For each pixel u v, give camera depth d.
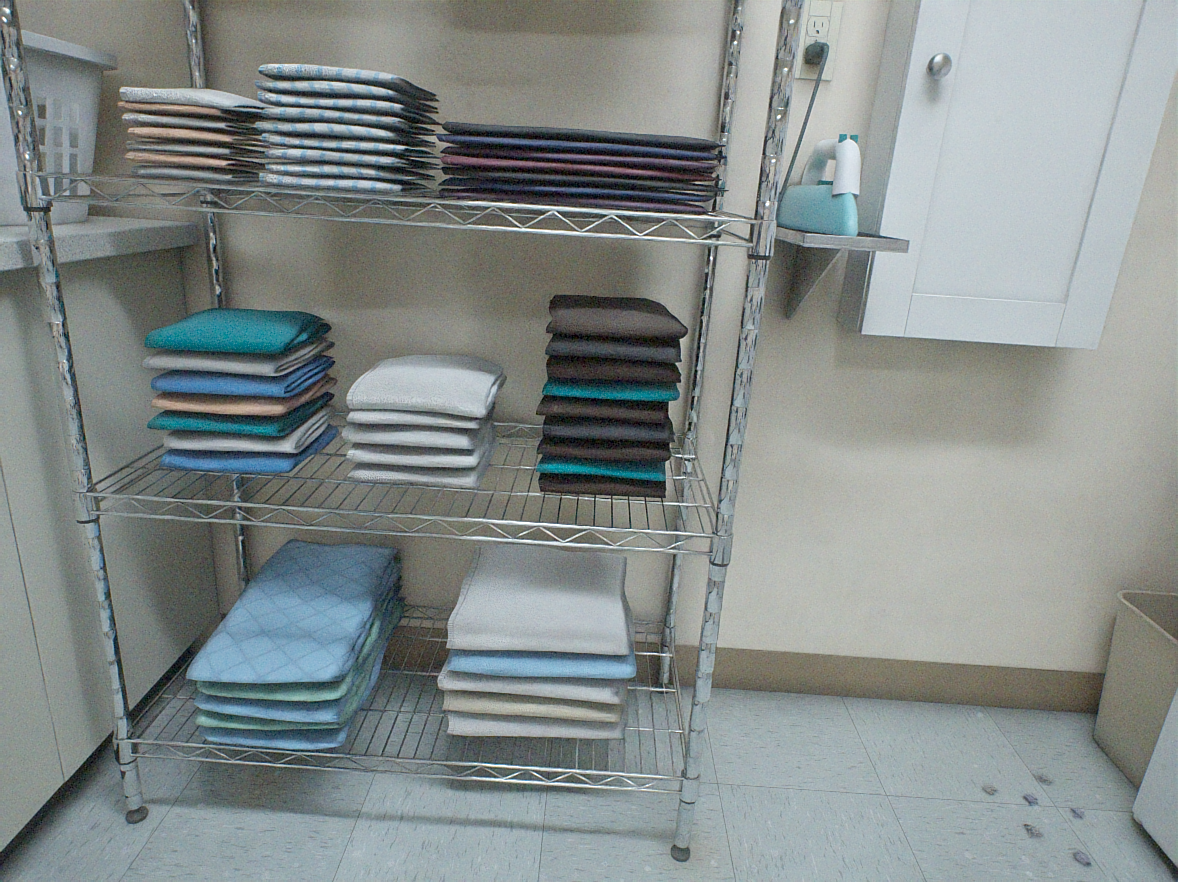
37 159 0.890
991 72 1.114
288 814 1.232
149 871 1.118
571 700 1.191
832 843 1.246
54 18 1.238
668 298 1.359
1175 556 1.496
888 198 1.166
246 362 1.066
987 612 1.547
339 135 0.963
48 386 1.046
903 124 1.132
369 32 1.233
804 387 1.405
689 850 1.206
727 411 1.423
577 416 1.068
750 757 1.424
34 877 1.098
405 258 1.348
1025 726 1.561
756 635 1.578
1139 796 1.291
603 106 1.260
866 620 1.560
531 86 1.253
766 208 0.878
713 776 1.372
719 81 1.243
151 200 1.327
